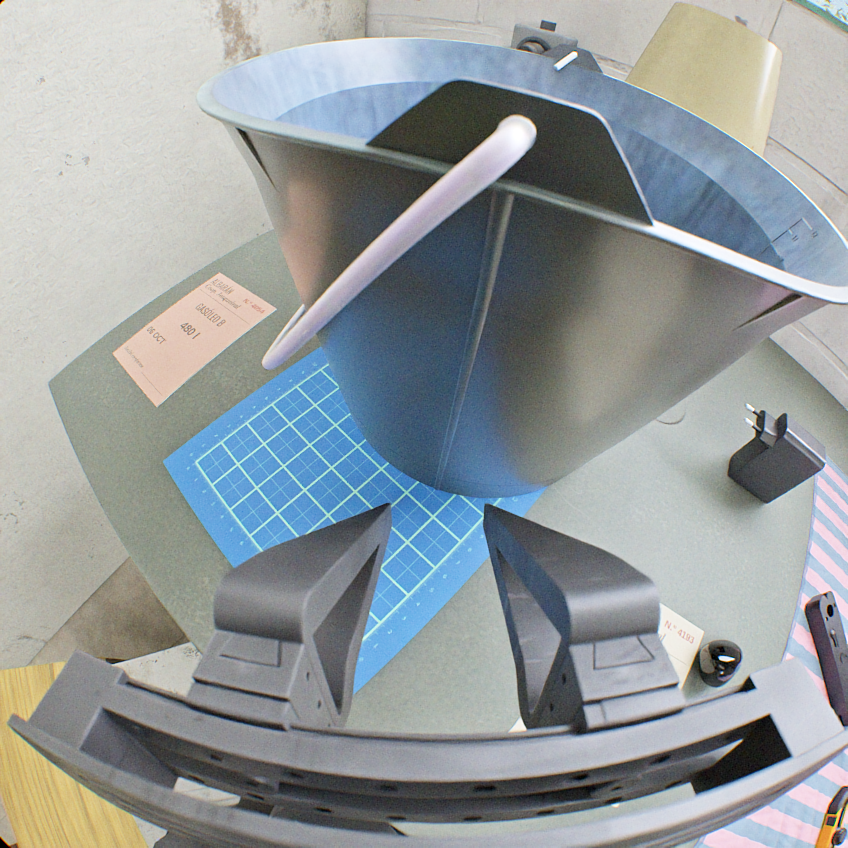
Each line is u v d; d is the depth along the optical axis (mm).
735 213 192
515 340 109
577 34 362
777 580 262
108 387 301
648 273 71
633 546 275
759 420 276
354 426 304
